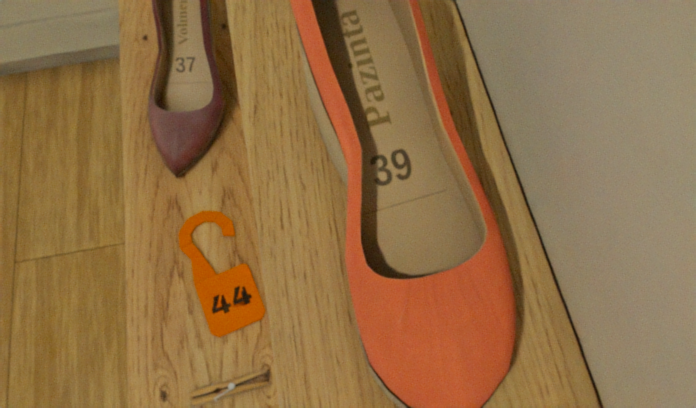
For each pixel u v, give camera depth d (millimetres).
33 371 867
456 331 306
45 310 908
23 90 1092
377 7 359
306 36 321
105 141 1039
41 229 968
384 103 350
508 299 317
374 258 350
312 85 366
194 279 623
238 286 618
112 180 1004
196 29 712
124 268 934
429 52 326
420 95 352
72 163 1021
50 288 923
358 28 355
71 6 1011
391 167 349
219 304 611
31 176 1012
